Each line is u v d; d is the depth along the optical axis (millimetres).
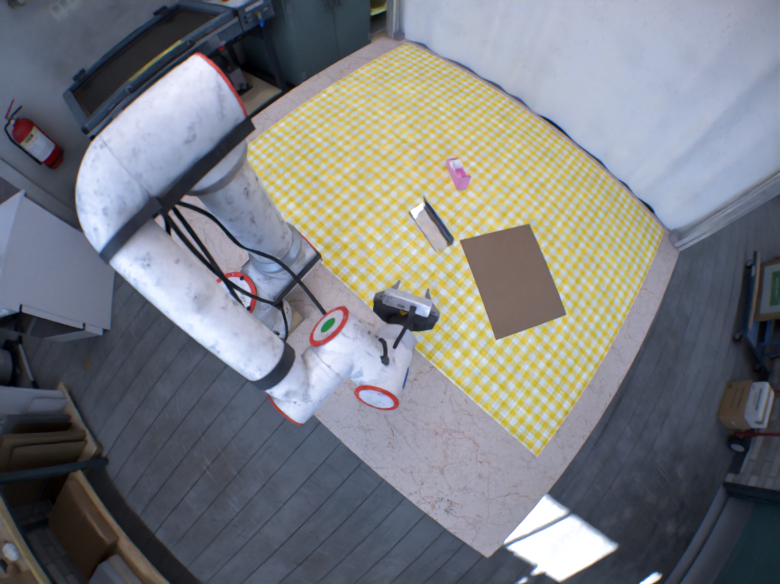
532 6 697
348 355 478
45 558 786
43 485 956
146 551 1227
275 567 1273
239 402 1491
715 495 1319
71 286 1246
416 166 963
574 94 878
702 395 1510
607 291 875
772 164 447
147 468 1369
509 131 1016
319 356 472
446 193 940
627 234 929
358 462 1437
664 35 478
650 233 936
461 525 713
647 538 1285
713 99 497
